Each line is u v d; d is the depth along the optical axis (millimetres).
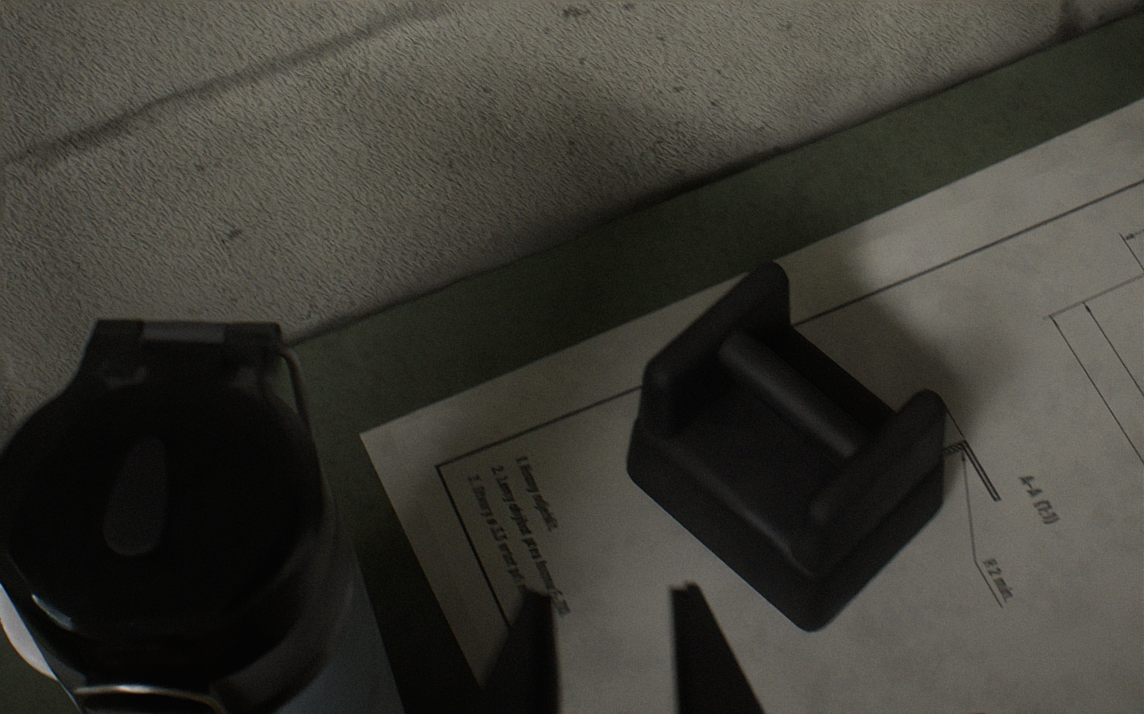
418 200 722
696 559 687
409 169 706
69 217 633
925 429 637
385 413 713
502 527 688
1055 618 681
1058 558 696
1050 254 773
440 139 702
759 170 790
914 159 798
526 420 715
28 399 694
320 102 655
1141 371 744
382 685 512
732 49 749
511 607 670
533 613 252
